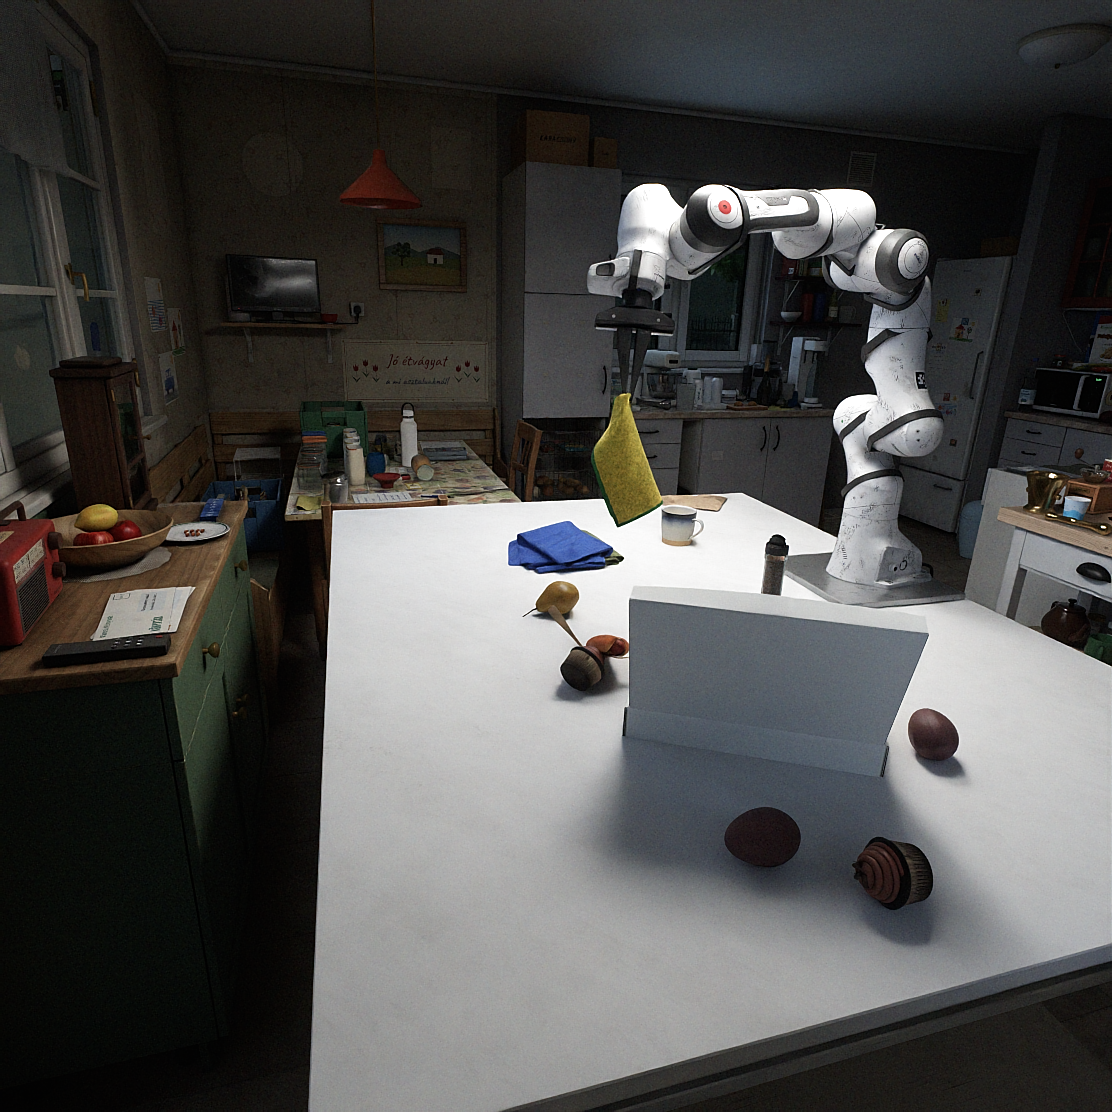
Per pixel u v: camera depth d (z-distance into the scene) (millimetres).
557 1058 560
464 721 1014
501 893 717
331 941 657
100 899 1233
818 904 715
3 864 1166
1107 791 902
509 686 1112
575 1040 574
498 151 4055
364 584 1502
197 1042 1383
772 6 2816
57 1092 1368
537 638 1278
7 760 1117
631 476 1208
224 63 3579
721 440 4381
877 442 1463
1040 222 4271
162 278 3137
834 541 1889
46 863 1186
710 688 906
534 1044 570
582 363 3995
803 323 4698
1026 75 3502
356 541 1774
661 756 947
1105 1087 1199
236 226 3812
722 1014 599
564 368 3975
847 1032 606
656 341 4813
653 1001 609
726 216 1122
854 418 1510
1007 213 5109
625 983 624
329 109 3765
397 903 701
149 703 1151
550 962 642
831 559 1609
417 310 4199
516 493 4265
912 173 4808
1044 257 4354
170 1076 1403
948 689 1143
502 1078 544
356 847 772
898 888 688
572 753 948
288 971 1632
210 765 1438
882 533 1520
